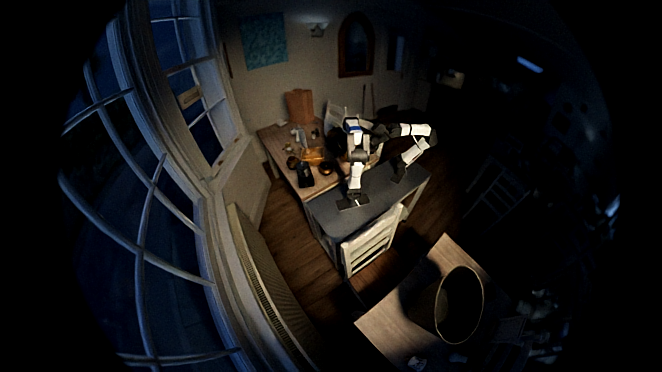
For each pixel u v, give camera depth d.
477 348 0.317
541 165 2.479
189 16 0.398
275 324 0.545
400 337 0.460
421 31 2.325
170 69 0.446
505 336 0.247
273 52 1.467
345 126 0.806
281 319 0.550
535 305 0.614
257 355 0.348
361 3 1.485
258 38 1.243
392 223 0.855
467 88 2.572
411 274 0.661
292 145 1.396
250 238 0.959
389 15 1.833
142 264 0.182
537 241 1.174
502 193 1.320
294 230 1.639
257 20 1.076
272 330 0.466
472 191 1.934
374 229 0.721
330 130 1.263
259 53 1.379
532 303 0.656
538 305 0.588
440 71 2.968
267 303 0.651
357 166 0.703
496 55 3.604
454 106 3.069
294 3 1.145
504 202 1.088
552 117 1.835
